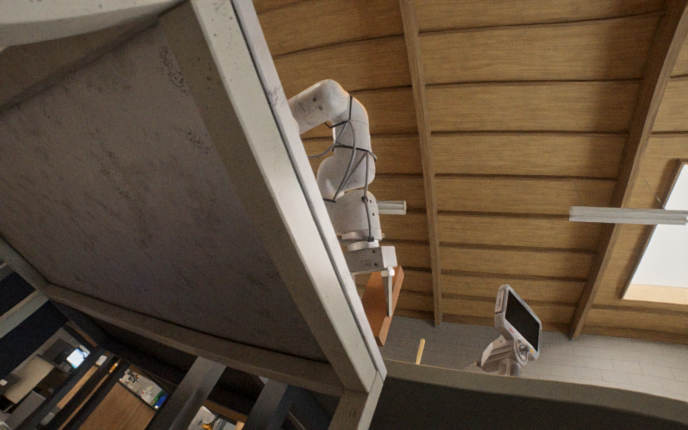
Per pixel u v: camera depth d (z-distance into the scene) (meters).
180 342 0.468
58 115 0.280
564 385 0.364
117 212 0.350
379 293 0.674
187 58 0.158
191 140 0.237
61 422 1.249
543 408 0.372
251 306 0.363
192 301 0.419
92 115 0.261
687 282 4.226
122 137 0.264
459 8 3.112
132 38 0.196
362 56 3.801
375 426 0.598
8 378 4.102
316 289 0.245
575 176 3.726
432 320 6.095
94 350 1.382
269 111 0.194
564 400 0.350
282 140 0.210
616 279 4.376
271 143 0.197
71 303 0.645
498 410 0.409
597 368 4.506
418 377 0.428
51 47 0.185
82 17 0.097
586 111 3.249
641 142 2.919
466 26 3.203
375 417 0.562
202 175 0.257
